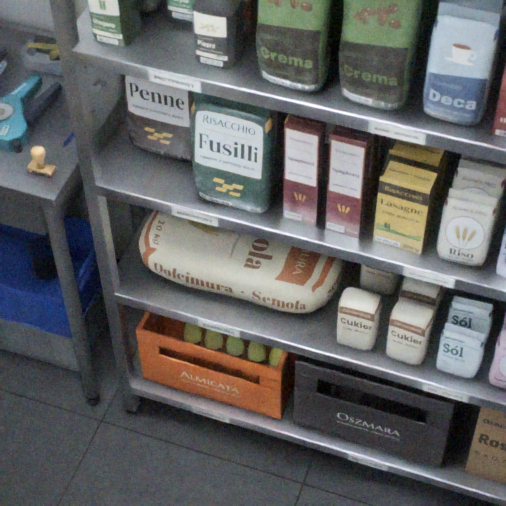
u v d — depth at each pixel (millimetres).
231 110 2272
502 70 2165
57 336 3212
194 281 2762
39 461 3138
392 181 2241
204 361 3094
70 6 2163
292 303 2701
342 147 2216
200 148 2350
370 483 3080
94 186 2515
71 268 2802
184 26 2265
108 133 2861
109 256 2703
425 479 2938
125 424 3212
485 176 2282
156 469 3117
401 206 2282
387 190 2265
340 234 2405
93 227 2630
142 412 3237
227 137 2304
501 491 2893
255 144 2294
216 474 3104
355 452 2972
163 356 2999
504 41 2222
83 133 2395
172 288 2814
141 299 2793
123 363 3037
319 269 2700
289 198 2383
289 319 2747
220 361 2918
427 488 3068
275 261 2719
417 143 2083
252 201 2408
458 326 2640
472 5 1991
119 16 2160
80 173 2655
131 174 2529
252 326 2735
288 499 3052
